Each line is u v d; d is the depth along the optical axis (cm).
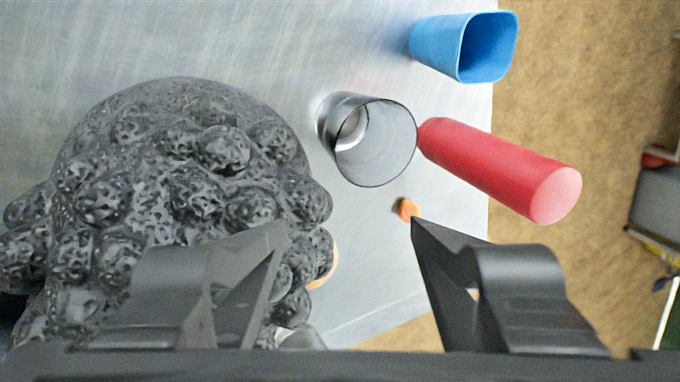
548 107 180.3
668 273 282.9
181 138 25.7
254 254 13.9
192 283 10.3
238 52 38.0
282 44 39.2
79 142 30.0
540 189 30.7
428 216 56.4
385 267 57.4
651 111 207.0
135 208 24.4
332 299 56.1
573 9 162.8
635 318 296.6
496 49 39.1
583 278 250.4
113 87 35.5
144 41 35.0
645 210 229.1
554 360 8.0
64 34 32.9
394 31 43.0
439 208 56.5
